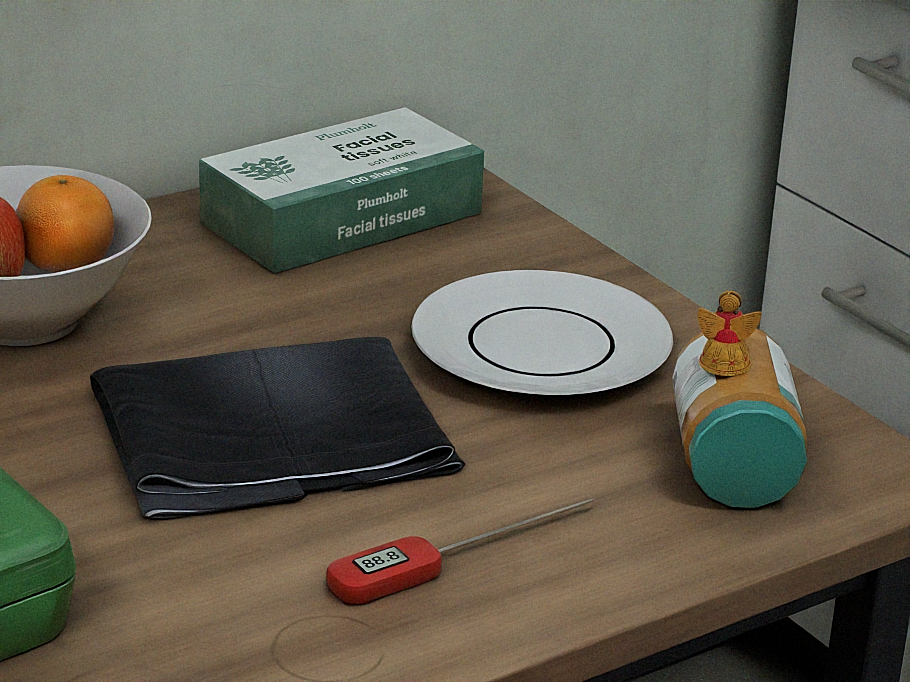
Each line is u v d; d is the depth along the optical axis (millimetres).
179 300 1754
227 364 1627
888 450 1590
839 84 2192
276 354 1639
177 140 1915
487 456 1562
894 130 2142
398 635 1371
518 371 1650
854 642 1605
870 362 2252
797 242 2304
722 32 2221
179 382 1604
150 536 1457
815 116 2234
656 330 1700
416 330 1683
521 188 2160
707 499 1523
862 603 1587
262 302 1756
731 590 1429
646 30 2163
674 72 2208
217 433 1554
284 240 1791
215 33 1891
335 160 1857
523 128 2128
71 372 1646
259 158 1855
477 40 2052
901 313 2195
